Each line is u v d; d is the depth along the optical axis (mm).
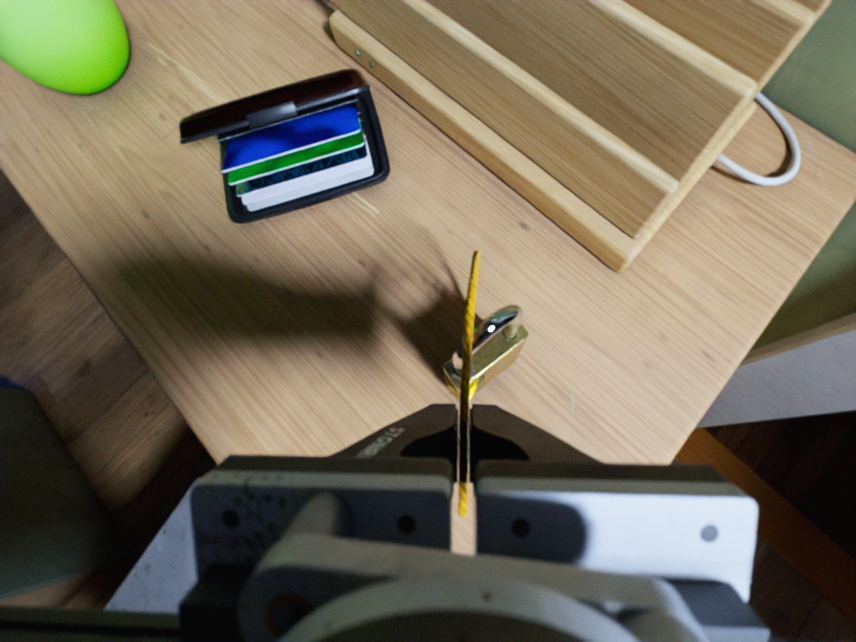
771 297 233
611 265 238
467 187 265
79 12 258
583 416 221
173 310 253
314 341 242
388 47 272
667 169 210
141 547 1057
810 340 367
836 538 971
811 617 930
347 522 62
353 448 102
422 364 234
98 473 1120
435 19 220
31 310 1272
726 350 226
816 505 993
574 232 243
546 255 249
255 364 240
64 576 873
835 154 256
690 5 192
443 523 64
